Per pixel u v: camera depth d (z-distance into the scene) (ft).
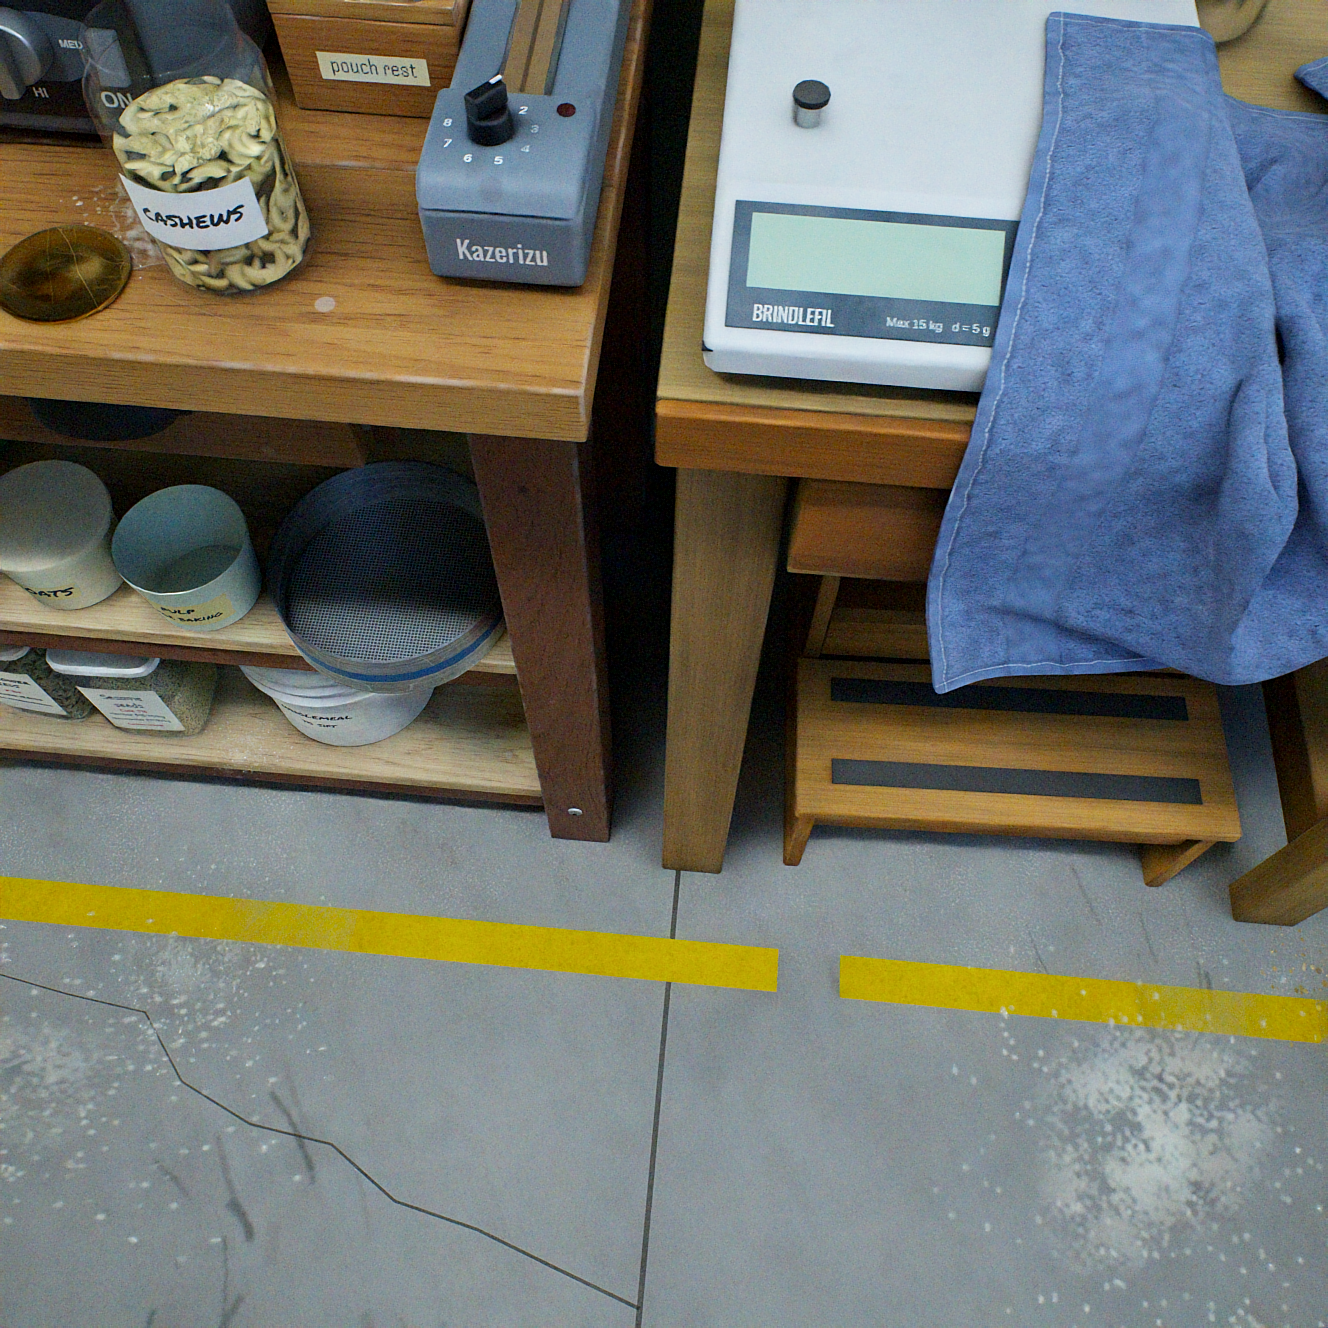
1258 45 2.443
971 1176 4.031
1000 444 1.942
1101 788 3.998
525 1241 3.917
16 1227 3.914
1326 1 2.516
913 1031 4.254
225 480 3.616
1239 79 2.391
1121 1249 3.933
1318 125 2.307
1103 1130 4.106
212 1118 4.081
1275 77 2.396
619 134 2.189
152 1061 4.166
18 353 1.937
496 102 1.811
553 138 1.861
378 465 3.416
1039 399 1.892
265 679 3.741
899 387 1.999
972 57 2.051
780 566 5.173
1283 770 4.259
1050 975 4.354
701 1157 4.046
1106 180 1.867
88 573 3.276
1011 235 1.872
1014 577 2.286
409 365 1.920
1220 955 4.399
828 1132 4.090
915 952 4.387
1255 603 2.075
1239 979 4.359
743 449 2.026
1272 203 2.100
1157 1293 3.874
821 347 1.885
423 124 2.193
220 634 3.365
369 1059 4.180
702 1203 3.979
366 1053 4.189
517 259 1.918
